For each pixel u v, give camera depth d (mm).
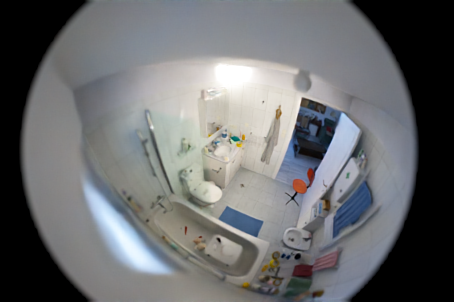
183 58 849
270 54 518
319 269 603
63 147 103
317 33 115
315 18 69
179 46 402
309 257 946
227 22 180
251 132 2656
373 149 609
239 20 164
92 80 505
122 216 572
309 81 806
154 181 1544
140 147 1222
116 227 303
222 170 2334
